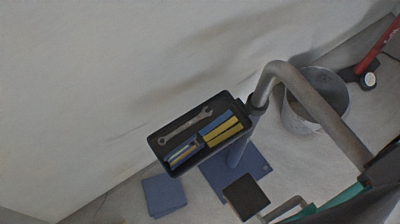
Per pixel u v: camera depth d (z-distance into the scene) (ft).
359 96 5.280
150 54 2.612
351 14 4.734
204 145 2.999
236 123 3.084
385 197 1.539
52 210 4.044
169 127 3.042
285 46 4.216
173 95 3.445
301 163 4.861
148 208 4.552
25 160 2.787
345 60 5.524
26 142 2.588
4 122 2.248
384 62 5.523
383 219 1.549
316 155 4.910
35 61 1.979
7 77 1.947
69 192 3.904
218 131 3.035
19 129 2.407
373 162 1.918
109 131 3.255
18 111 2.245
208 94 3.991
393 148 1.904
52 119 2.548
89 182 4.020
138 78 2.789
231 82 4.119
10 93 2.066
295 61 4.962
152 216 4.545
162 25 2.410
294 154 4.910
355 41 5.668
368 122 5.117
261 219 2.470
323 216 1.551
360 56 5.558
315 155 4.910
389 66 5.496
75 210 4.537
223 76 3.818
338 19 4.577
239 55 3.613
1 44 1.739
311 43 4.725
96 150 3.426
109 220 4.528
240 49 3.507
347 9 4.465
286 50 4.355
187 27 2.614
